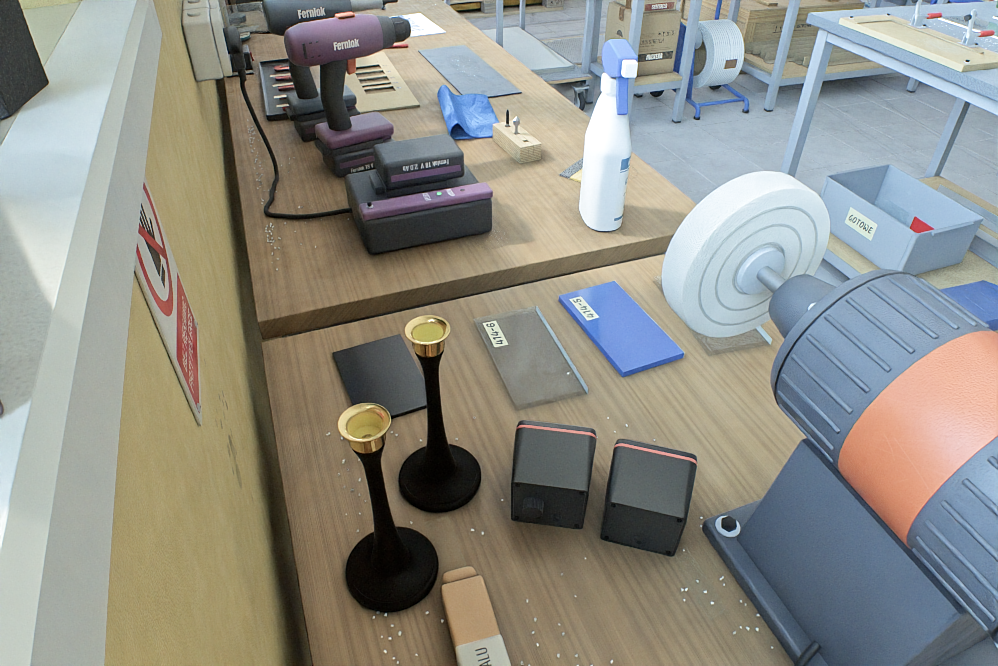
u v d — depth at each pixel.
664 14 3.139
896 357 0.387
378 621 0.508
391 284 0.849
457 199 0.885
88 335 0.130
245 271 1.084
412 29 1.732
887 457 0.378
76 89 0.220
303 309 0.810
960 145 3.321
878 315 0.407
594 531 0.570
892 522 0.389
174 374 0.357
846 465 0.414
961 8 2.118
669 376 0.718
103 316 0.143
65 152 0.180
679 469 0.535
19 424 0.102
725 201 0.509
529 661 0.484
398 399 0.685
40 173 0.170
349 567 0.533
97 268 0.146
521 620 0.508
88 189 0.164
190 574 0.288
